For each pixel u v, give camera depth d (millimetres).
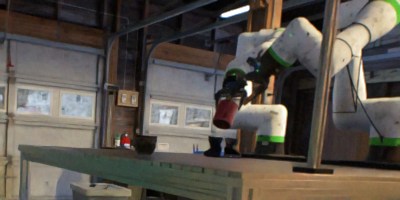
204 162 1252
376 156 1725
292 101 8253
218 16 7098
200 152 5825
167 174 1059
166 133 6875
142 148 1597
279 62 1562
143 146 1593
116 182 5135
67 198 6220
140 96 6617
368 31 1533
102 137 6296
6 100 5646
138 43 6582
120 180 1295
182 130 7015
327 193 959
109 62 6287
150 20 5254
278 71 1592
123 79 6549
